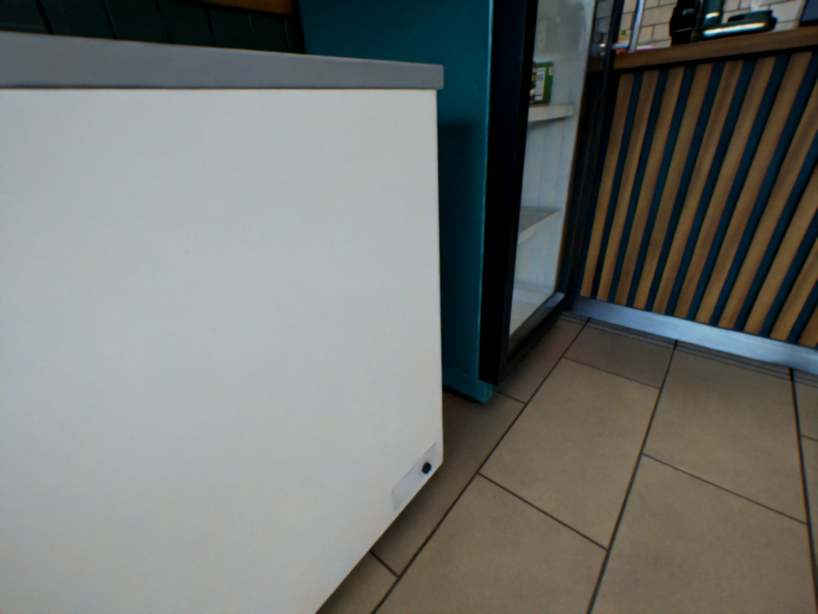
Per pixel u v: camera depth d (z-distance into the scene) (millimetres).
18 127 229
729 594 650
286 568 539
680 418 1012
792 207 994
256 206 360
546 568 706
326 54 931
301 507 529
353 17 838
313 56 365
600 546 736
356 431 583
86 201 262
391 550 755
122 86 262
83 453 302
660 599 650
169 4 760
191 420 366
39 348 264
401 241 545
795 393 1065
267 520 484
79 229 263
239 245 357
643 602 648
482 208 821
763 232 1040
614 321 1461
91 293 278
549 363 1267
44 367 269
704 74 990
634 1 2602
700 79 999
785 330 1094
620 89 1119
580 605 650
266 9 897
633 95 1117
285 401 454
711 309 1193
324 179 412
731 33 968
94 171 261
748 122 973
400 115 476
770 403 1038
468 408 1101
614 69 1091
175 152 296
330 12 873
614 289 1379
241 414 410
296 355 448
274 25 928
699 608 635
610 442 956
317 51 946
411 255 573
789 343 1112
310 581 594
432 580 701
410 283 590
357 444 595
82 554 322
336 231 445
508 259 837
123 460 327
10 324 249
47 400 275
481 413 1079
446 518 806
